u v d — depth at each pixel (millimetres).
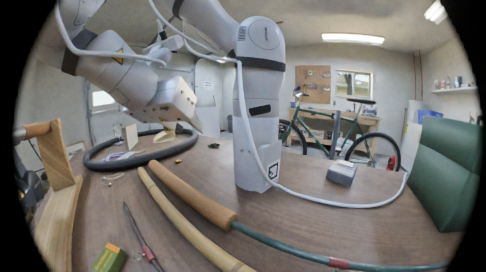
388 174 247
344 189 228
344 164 280
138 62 120
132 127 507
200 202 174
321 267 92
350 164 277
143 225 138
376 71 1899
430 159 106
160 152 364
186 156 417
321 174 299
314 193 230
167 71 2692
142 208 170
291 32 2180
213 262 100
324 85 2730
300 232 148
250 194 239
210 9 169
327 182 262
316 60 2675
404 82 1504
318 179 278
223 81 4431
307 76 2903
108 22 826
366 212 153
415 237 61
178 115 199
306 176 295
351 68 2250
